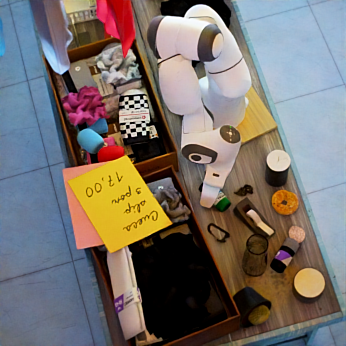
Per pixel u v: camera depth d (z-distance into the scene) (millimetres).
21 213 3558
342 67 3780
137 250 2607
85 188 2649
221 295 2681
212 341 2626
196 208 2818
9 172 3641
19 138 3709
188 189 2848
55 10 1437
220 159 2601
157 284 2508
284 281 2696
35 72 3848
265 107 2948
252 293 2592
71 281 3421
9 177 3631
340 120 3668
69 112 2821
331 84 3746
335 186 3539
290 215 2790
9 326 3353
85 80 2905
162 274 2508
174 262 2503
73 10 3176
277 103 3718
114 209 2607
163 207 2618
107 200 2625
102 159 2727
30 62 3872
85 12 3169
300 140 3637
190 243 2500
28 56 3887
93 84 2898
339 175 3559
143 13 3158
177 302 2455
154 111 2972
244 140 2898
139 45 3098
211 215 2804
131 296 2455
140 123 2791
